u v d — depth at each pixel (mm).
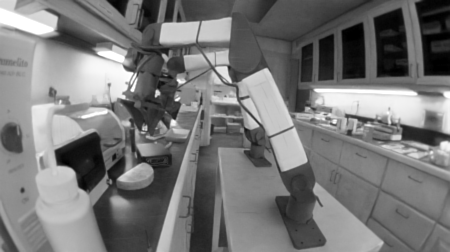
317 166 1756
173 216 346
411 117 1086
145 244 246
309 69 2782
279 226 340
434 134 800
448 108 671
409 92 1007
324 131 1676
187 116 1916
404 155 748
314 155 1842
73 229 119
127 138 885
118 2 681
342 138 1390
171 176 537
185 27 387
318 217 359
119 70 1268
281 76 3833
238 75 349
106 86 1082
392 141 1141
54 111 143
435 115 780
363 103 1781
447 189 373
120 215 308
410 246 477
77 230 123
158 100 454
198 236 1247
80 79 782
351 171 1258
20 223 95
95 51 813
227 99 5478
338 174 1398
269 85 337
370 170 1028
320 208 397
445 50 560
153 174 493
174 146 850
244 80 346
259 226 342
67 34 588
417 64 801
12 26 95
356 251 222
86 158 321
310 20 2539
